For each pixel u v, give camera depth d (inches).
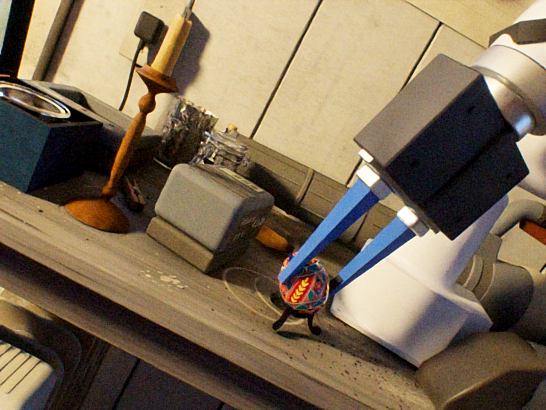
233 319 14.08
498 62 12.56
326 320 17.67
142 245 15.68
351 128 29.34
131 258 14.44
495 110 12.37
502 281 24.31
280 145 29.91
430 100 12.06
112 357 34.25
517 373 14.74
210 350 13.35
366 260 15.44
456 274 18.42
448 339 17.36
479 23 27.37
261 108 29.50
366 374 15.18
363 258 15.56
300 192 23.73
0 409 15.74
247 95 29.39
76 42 29.50
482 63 12.97
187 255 16.06
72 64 29.82
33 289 14.59
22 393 16.45
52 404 22.12
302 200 23.88
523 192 29.40
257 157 23.77
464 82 11.62
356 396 13.55
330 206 23.88
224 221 15.33
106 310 14.55
